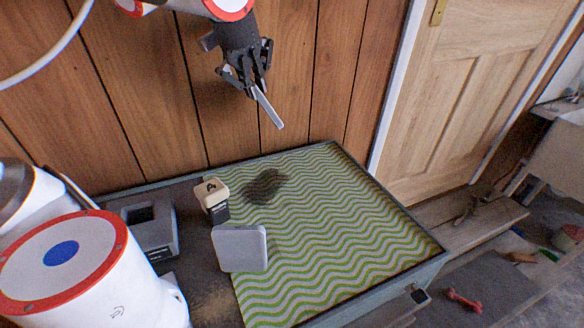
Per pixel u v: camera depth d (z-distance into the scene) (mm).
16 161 311
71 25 222
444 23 792
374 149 988
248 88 532
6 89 453
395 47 764
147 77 535
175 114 604
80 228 285
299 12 589
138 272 296
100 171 607
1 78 443
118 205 530
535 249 1490
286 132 776
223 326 421
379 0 655
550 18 1005
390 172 1166
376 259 523
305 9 591
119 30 472
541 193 2124
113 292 263
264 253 452
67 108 508
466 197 1543
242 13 271
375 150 994
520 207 1495
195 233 557
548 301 1441
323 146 827
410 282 524
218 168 712
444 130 1164
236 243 428
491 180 1793
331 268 504
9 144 502
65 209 315
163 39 509
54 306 224
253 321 427
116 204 532
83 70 484
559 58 1213
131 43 491
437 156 1266
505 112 1299
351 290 472
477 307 1193
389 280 491
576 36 1163
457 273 1355
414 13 705
